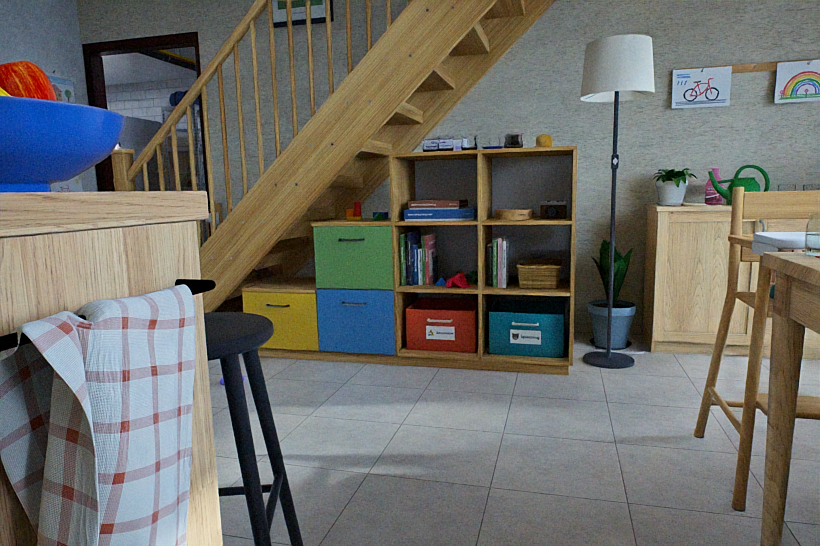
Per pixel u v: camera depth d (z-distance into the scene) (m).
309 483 1.773
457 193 3.139
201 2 3.859
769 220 2.815
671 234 2.949
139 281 0.664
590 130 3.343
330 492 1.717
